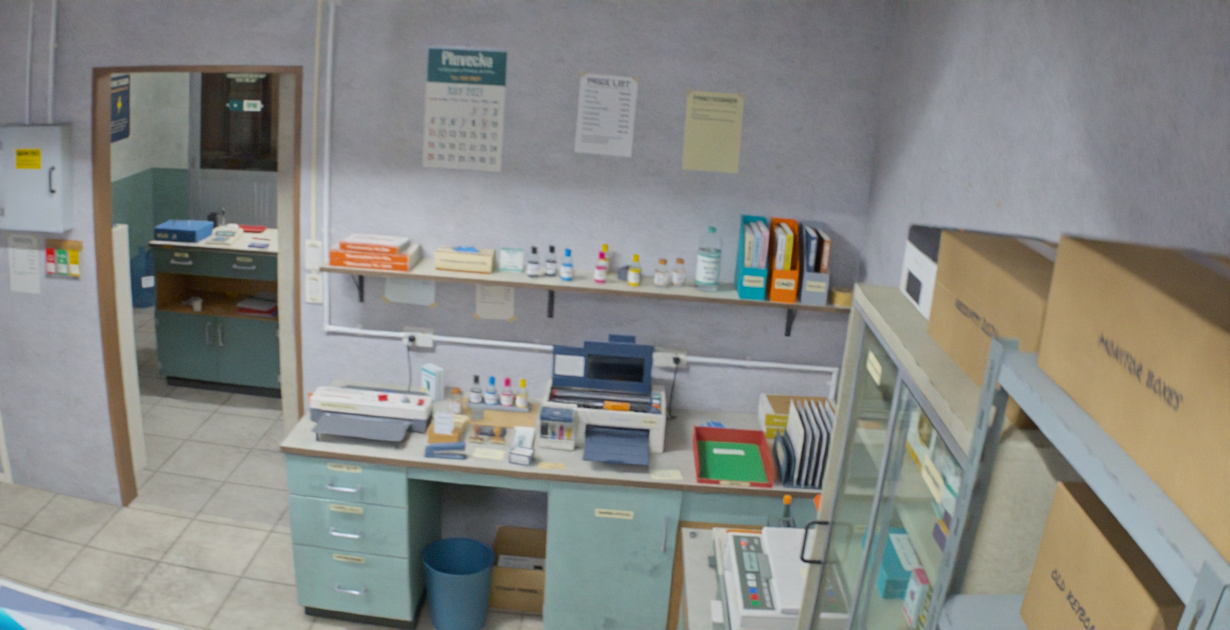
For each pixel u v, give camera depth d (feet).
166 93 23.078
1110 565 3.114
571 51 11.505
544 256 12.246
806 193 11.935
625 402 11.913
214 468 15.176
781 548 8.338
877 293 6.069
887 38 11.303
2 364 12.919
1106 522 3.320
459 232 12.181
